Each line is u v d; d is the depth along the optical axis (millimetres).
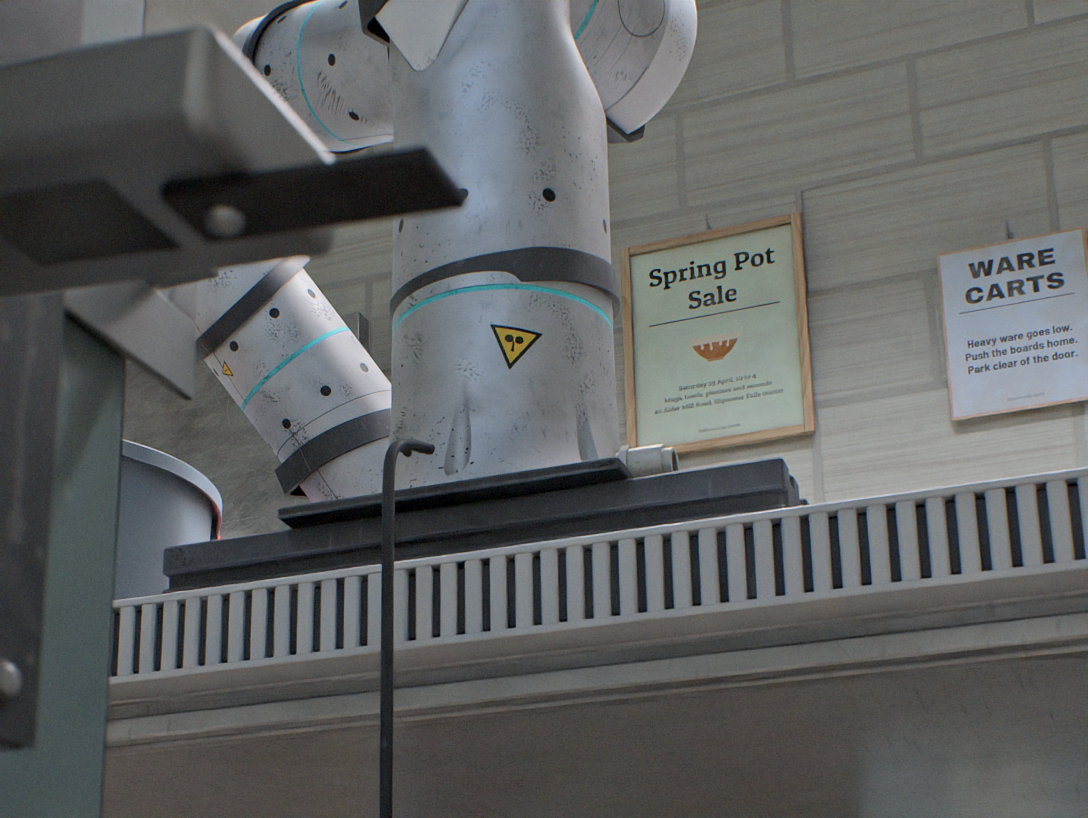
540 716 1026
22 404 324
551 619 823
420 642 843
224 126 245
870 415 2873
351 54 1200
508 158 975
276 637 874
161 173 254
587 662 862
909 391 2860
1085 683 965
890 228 2946
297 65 1240
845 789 1219
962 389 2799
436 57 1008
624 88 1109
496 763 1138
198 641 892
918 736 1077
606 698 868
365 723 912
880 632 814
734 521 802
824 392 2915
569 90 1002
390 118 1215
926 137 2965
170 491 1421
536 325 948
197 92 241
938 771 1168
